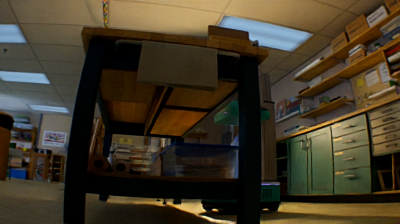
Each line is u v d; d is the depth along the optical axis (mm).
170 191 999
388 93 2431
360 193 1902
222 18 3098
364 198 1926
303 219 1285
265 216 1532
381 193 1709
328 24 3023
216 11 2959
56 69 4536
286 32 3314
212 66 1063
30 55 3950
